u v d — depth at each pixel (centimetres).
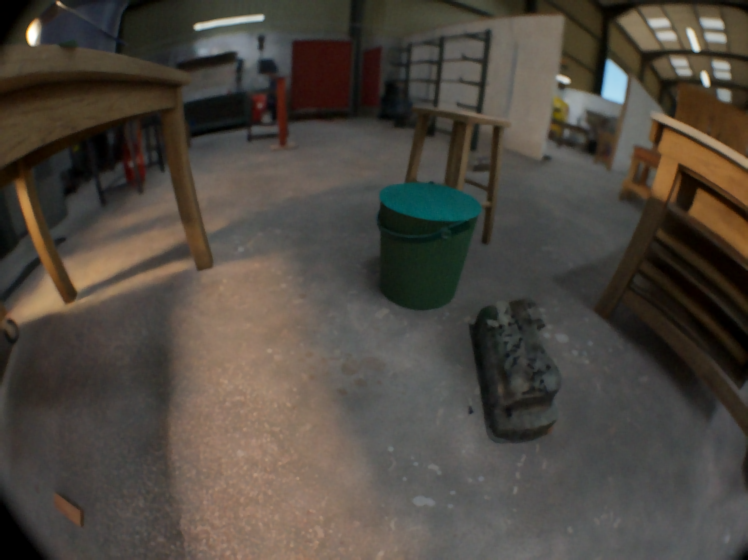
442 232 71.7
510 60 341.1
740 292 43.2
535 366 61.4
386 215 79.0
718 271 52.7
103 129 52.6
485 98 420.3
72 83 12.7
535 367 61.2
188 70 408.2
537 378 58.6
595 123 816.2
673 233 77.1
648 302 74.4
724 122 167.4
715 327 54.3
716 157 38.1
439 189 90.9
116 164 320.8
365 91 564.9
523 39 301.1
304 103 443.9
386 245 84.2
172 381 58.4
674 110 50.5
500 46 344.8
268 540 32.9
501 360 64.8
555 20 237.8
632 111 405.5
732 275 51.5
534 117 346.3
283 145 300.4
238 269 102.4
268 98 519.5
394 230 78.2
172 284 90.8
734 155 29.2
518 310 77.7
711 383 46.3
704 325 59.3
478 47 386.0
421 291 86.5
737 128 145.9
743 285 46.3
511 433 55.1
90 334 61.6
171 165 72.7
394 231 78.4
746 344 43.3
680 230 73.6
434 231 73.3
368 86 544.5
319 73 420.1
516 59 330.4
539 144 355.3
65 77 10.0
